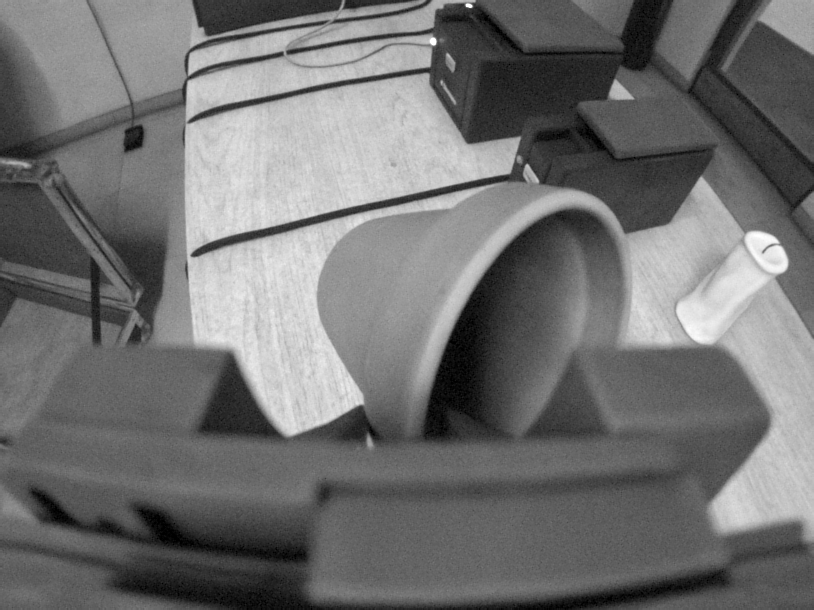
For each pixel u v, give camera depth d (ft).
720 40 6.170
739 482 1.061
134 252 5.050
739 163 6.354
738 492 1.047
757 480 1.061
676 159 1.163
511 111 1.551
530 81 1.449
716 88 6.637
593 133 1.227
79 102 5.713
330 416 1.143
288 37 2.036
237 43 2.019
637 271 1.393
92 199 5.487
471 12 1.515
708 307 1.197
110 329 4.446
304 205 1.475
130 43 5.316
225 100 1.766
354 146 1.620
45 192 2.698
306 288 1.322
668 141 1.116
